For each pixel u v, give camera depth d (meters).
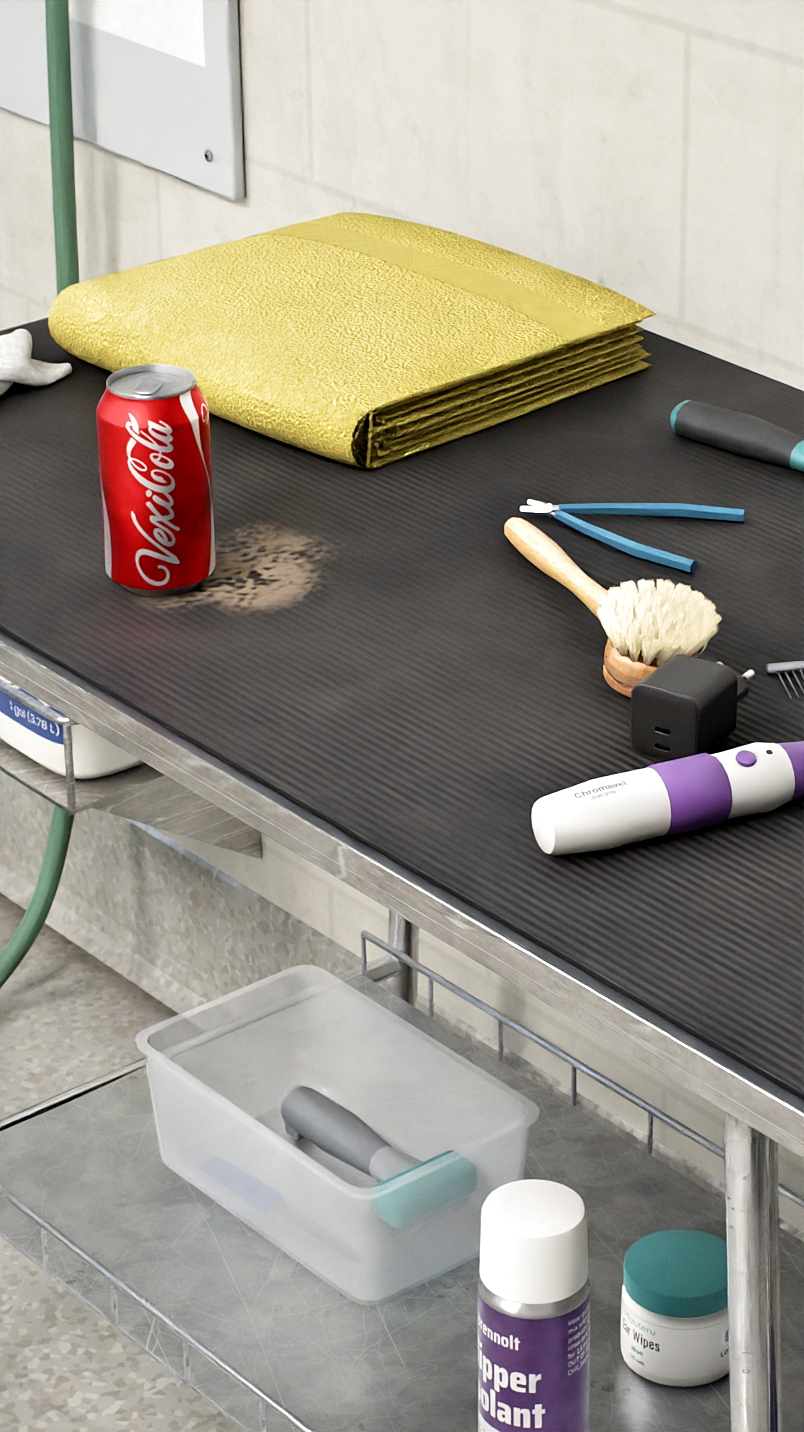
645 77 2.350
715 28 2.283
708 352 2.382
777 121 2.264
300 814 1.772
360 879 1.737
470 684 1.891
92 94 2.852
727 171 2.314
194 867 3.110
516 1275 2.057
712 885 1.693
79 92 2.866
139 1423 2.644
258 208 2.742
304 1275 2.361
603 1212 2.421
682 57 2.316
